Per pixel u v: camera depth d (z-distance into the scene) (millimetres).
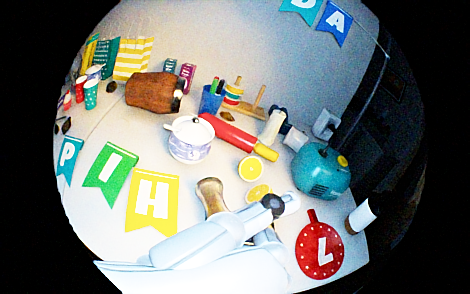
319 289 837
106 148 338
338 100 824
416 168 3870
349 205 525
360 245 391
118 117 446
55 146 221
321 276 289
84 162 288
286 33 627
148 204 303
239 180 453
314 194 470
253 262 52
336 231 410
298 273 294
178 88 469
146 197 310
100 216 231
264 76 759
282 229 380
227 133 515
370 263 1053
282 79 767
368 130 982
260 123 706
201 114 528
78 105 391
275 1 526
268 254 58
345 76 735
